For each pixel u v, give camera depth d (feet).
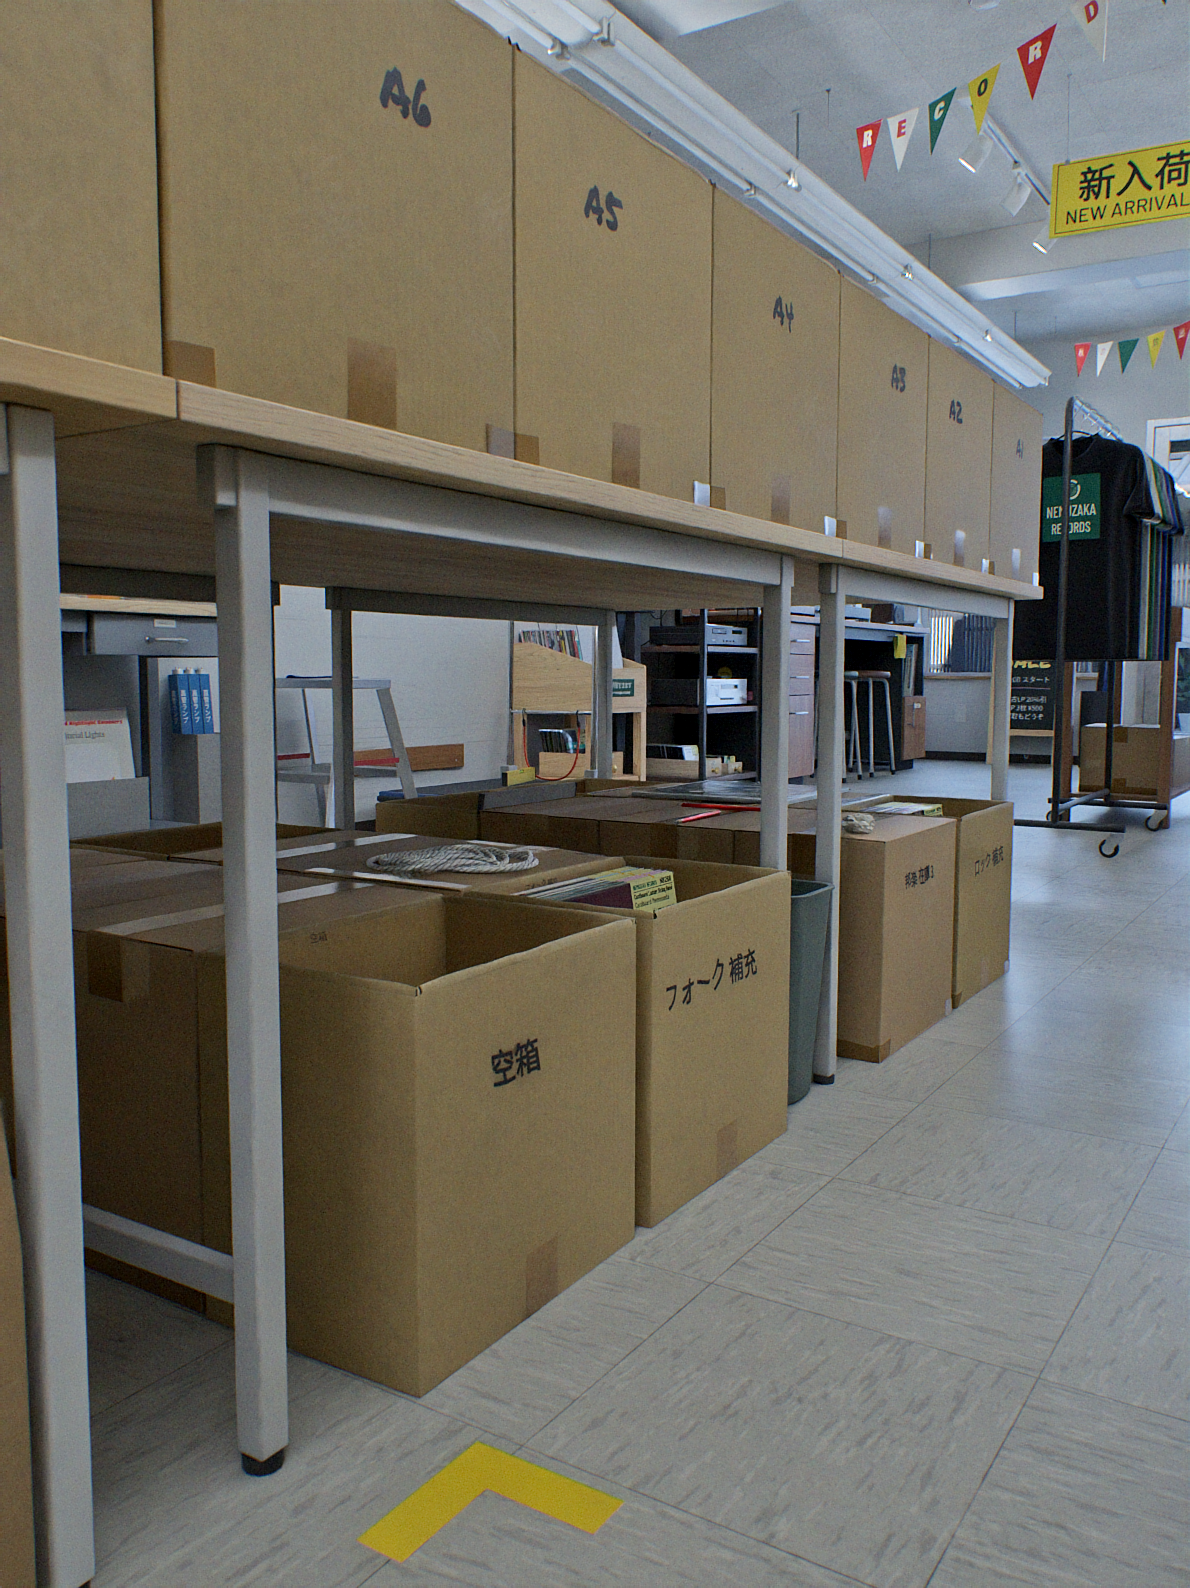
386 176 2.976
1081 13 11.598
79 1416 2.555
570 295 3.628
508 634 16.101
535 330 3.497
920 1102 5.643
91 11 2.328
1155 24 13.661
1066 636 13.505
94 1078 3.943
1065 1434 3.177
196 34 2.505
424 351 3.115
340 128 2.845
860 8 13.352
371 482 3.141
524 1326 3.695
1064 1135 5.243
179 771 12.132
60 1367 2.513
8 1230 2.419
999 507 7.379
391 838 6.104
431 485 3.350
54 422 2.522
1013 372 24.474
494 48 3.285
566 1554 2.738
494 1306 3.586
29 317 2.256
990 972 7.779
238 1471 3.020
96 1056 3.929
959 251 20.230
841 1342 3.612
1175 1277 4.008
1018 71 14.734
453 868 5.087
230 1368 3.467
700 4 11.781
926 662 28.731
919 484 6.199
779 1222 4.402
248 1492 2.942
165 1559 2.719
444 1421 3.224
